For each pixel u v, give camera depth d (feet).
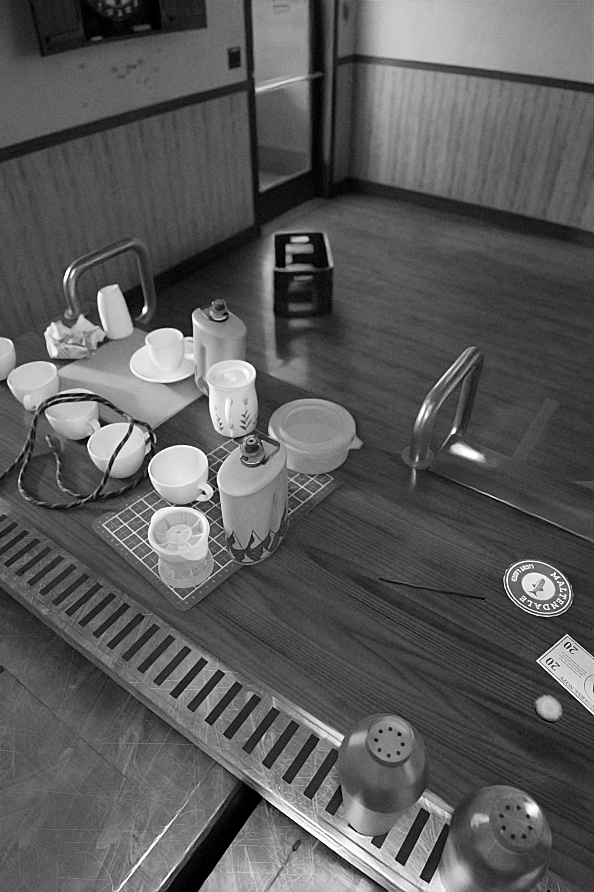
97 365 4.161
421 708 2.345
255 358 10.498
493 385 9.866
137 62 9.766
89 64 9.065
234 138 12.452
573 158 13.238
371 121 15.530
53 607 2.777
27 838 2.608
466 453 3.372
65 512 3.142
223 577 2.820
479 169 14.629
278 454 2.648
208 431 3.633
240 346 3.521
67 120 9.157
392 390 9.770
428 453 3.444
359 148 16.172
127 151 10.347
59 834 2.625
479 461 3.320
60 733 2.978
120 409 3.784
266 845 2.835
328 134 15.310
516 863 1.490
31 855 2.556
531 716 2.310
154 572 2.842
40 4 7.675
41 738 2.957
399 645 2.556
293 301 11.396
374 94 15.062
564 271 13.113
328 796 2.161
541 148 13.516
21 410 3.803
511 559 2.894
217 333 3.451
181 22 9.777
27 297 9.844
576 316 11.599
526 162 13.887
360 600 2.729
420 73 14.109
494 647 2.541
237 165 12.867
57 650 3.278
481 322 11.409
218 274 13.001
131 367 3.992
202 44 10.735
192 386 3.963
